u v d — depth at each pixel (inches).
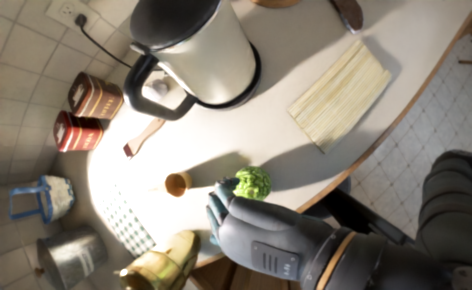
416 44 9.60
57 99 14.47
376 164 38.13
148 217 14.66
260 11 13.83
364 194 38.15
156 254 8.63
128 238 15.00
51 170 21.01
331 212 27.23
